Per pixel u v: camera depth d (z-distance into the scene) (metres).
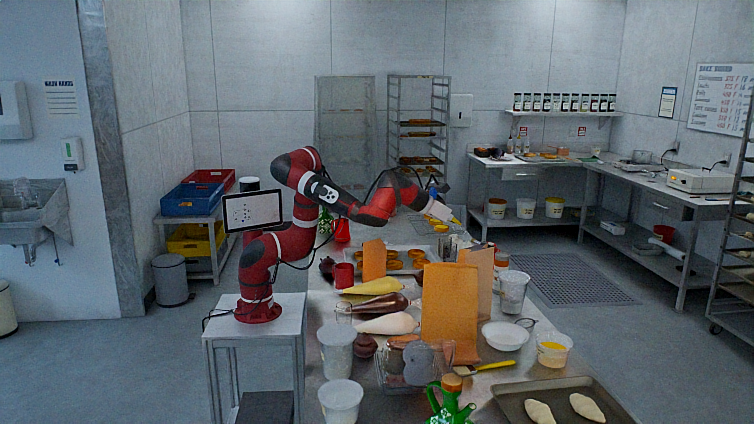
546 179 5.947
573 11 5.423
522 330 1.708
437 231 2.816
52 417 2.635
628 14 5.442
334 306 1.967
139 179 3.766
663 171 4.779
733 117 4.068
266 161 5.519
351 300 2.019
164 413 2.688
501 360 1.606
